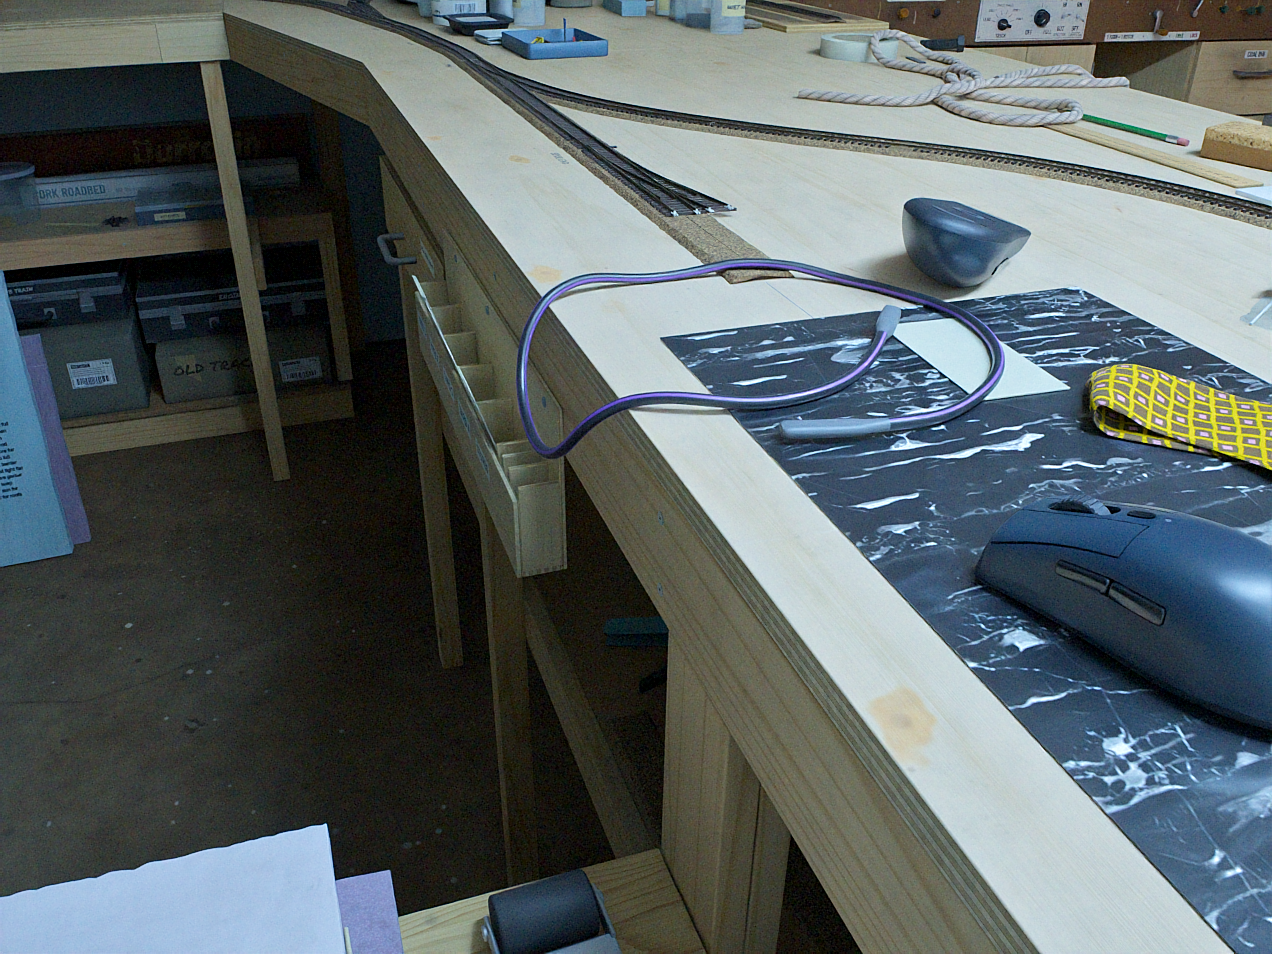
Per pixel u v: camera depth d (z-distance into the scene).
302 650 1.968
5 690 1.857
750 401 0.498
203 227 2.477
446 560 1.815
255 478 2.524
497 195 0.838
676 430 0.487
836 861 0.356
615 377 0.537
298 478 2.526
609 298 0.636
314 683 1.888
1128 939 0.253
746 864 0.490
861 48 1.467
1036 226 0.780
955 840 0.281
